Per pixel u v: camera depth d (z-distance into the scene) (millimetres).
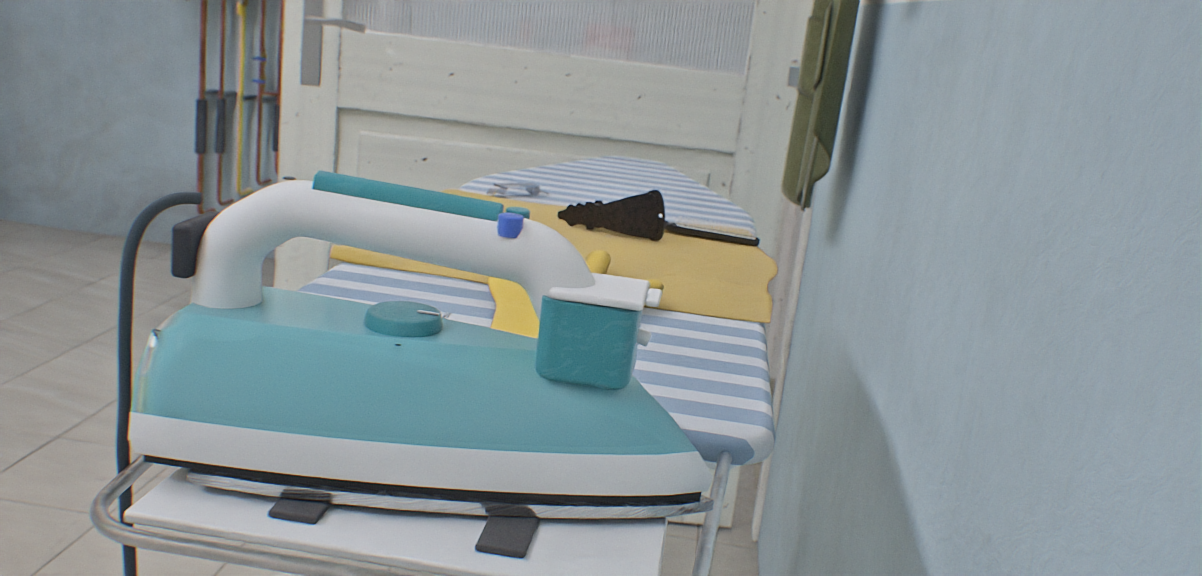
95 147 4171
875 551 1081
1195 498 443
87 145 4173
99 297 3503
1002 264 772
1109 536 522
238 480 512
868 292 1352
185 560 2060
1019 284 725
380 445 511
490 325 789
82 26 4061
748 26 3787
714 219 1291
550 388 524
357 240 526
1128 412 520
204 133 3981
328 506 512
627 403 533
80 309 3370
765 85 2186
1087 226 612
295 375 511
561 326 514
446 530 510
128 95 4106
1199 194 478
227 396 509
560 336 515
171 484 523
